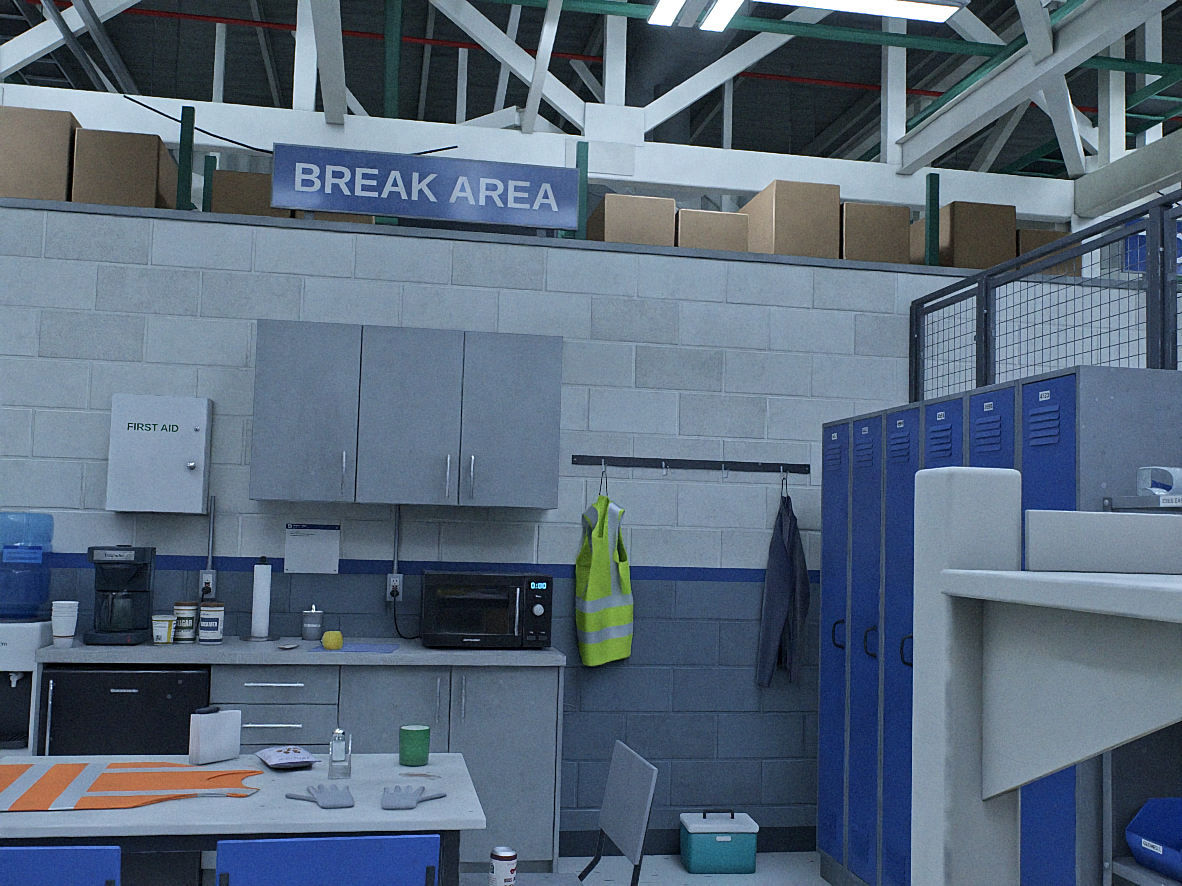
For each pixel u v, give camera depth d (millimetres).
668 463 5116
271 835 2543
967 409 3682
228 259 4832
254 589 4618
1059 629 503
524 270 5059
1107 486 3089
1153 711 441
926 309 5238
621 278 5137
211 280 4814
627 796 3018
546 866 4406
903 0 3868
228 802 2644
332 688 4240
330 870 2154
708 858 4750
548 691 4384
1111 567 577
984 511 571
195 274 4804
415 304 4963
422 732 3103
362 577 4852
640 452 5104
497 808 4322
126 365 4732
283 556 4799
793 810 5131
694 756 5064
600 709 5001
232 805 2617
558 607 4995
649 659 5054
